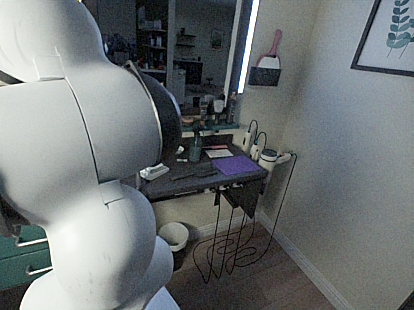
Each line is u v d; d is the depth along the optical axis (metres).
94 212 0.187
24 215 0.164
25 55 0.177
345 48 1.173
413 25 0.907
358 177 1.174
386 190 1.060
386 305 1.106
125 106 0.193
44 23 0.173
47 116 0.158
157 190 0.895
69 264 0.175
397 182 1.016
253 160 1.235
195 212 1.612
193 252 1.606
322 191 1.381
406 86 0.954
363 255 1.187
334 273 1.357
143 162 0.218
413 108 0.939
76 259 0.173
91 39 0.203
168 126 0.219
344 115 1.211
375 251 1.130
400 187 1.008
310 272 1.509
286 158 1.248
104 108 0.181
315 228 1.454
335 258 1.341
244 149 1.387
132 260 0.190
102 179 0.196
